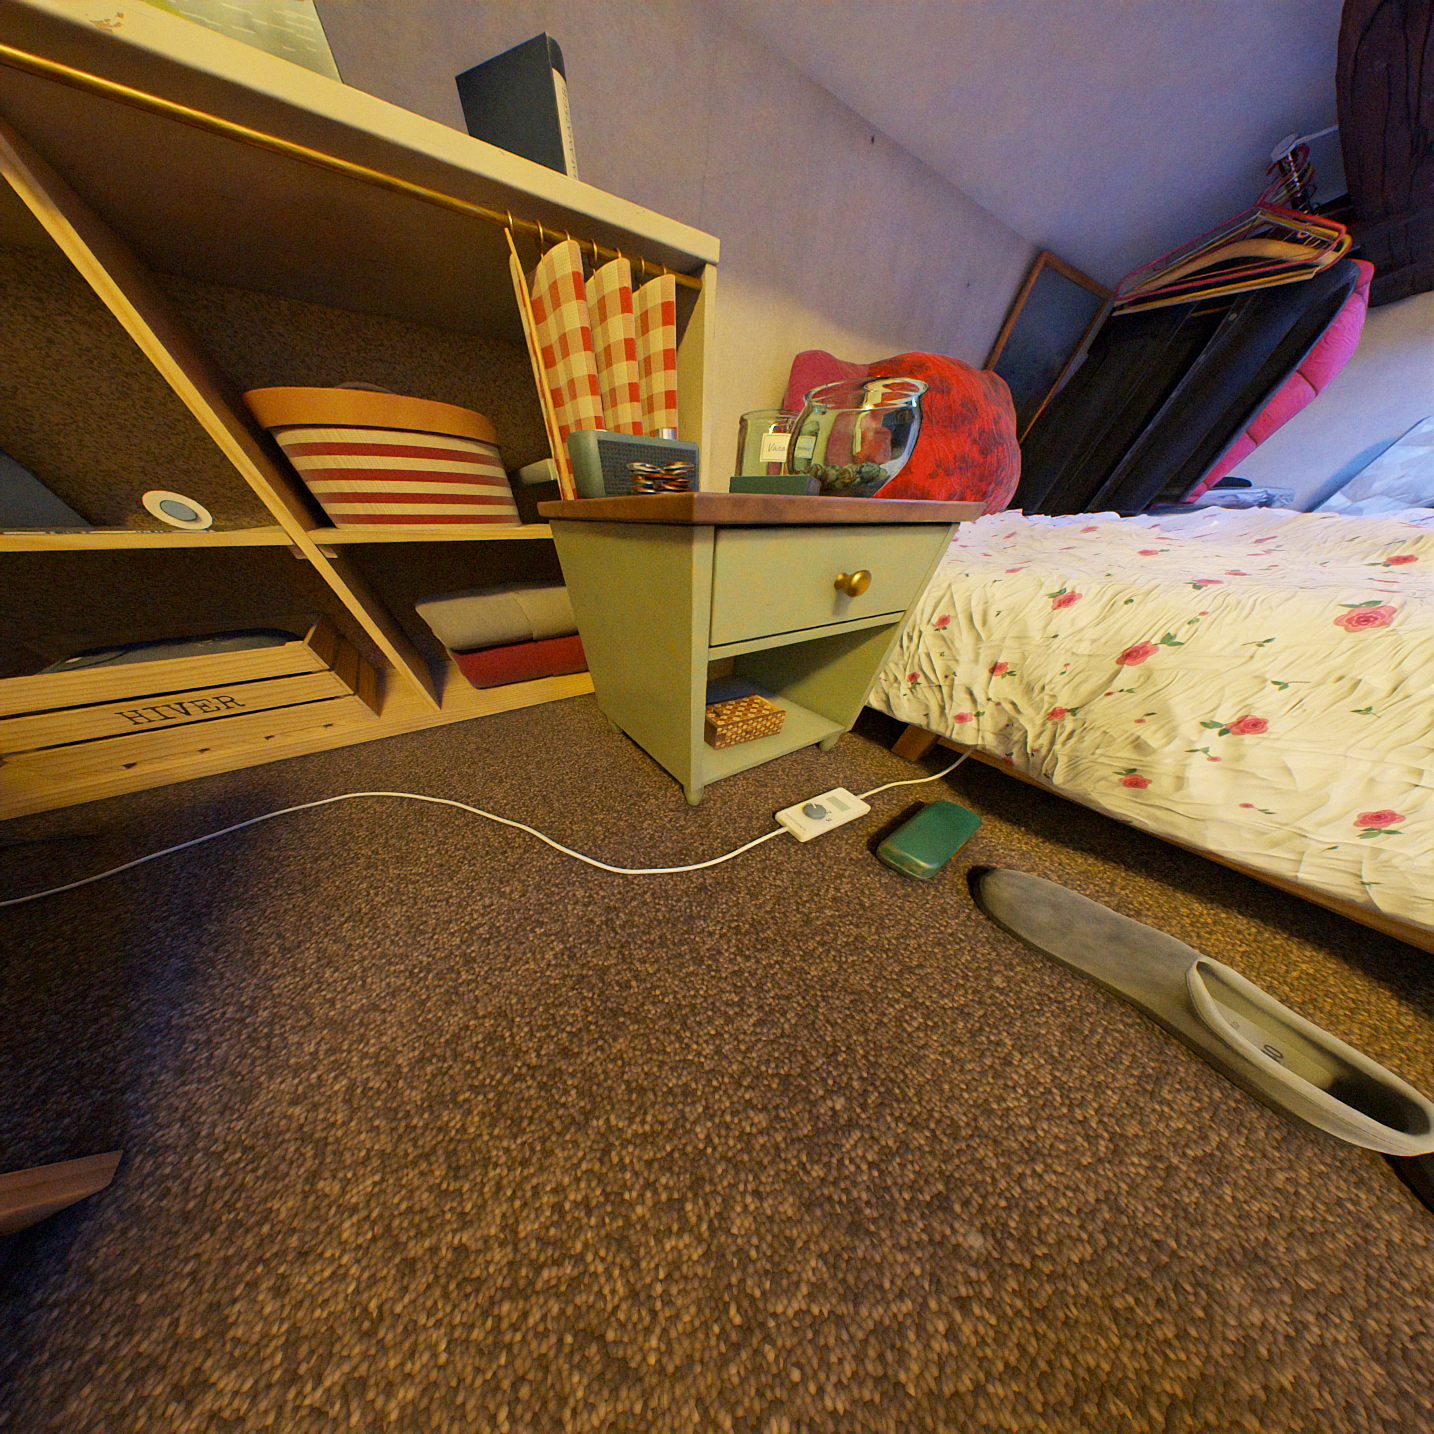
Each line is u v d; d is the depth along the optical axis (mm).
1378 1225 222
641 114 566
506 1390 179
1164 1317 196
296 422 442
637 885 423
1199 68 702
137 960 350
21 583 568
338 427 448
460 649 721
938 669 472
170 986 331
